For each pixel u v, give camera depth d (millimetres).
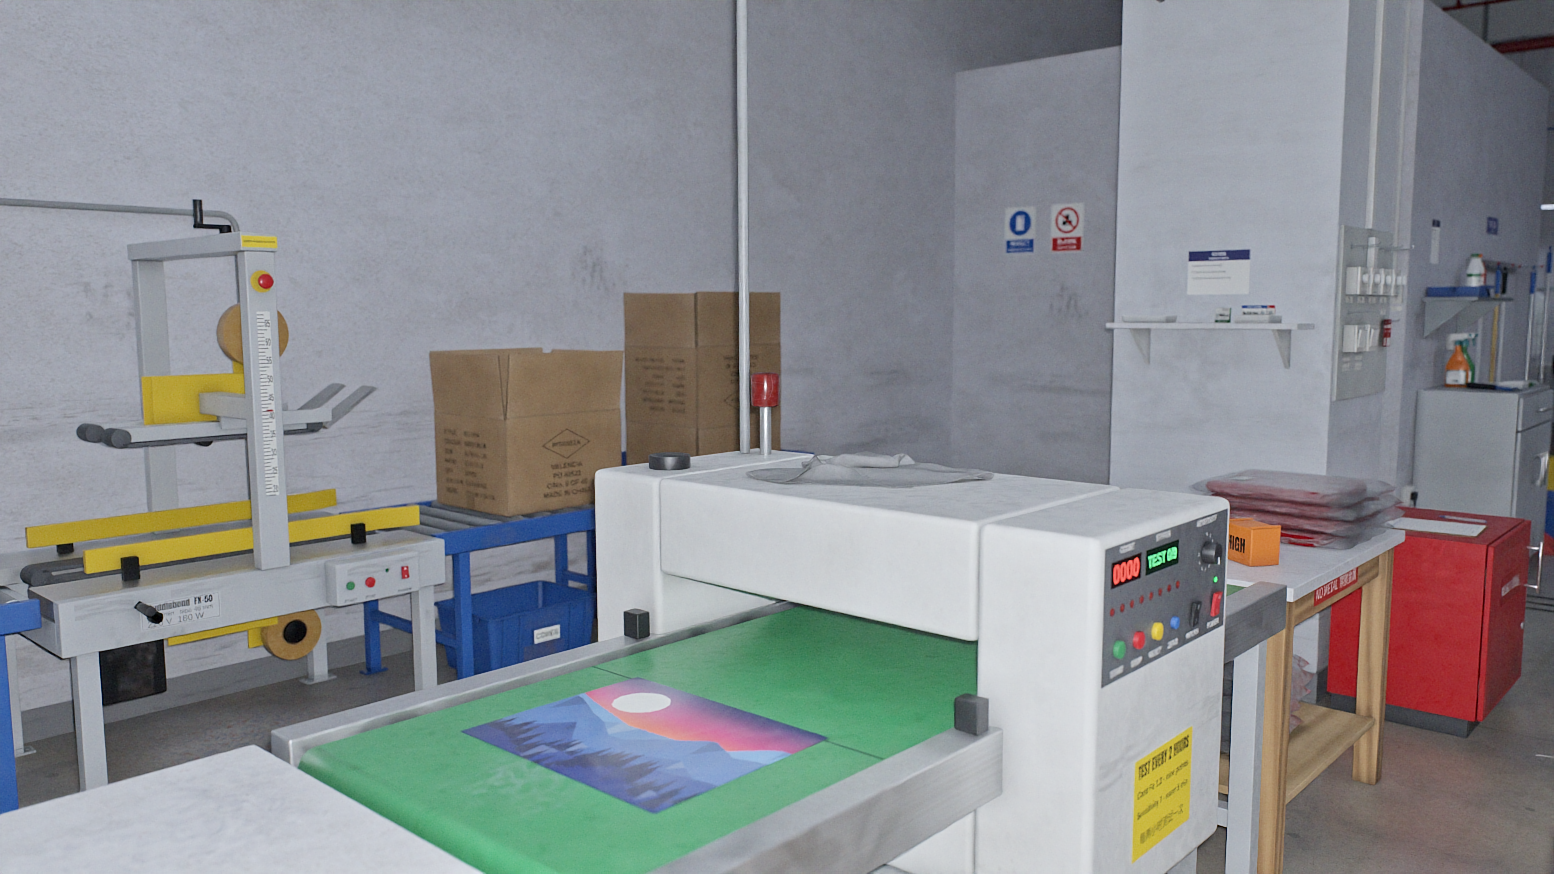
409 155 4327
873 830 1415
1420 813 2995
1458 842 2832
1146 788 1676
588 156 4941
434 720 1707
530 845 1307
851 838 1383
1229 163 3873
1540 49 11515
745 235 2374
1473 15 11360
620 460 4321
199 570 3170
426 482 4479
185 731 3615
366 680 4107
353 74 4144
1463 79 5885
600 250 5025
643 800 1424
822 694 1816
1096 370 6474
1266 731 2573
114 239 3609
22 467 3469
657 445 4845
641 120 5143
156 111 3672
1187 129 3958
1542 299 11403
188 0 3718
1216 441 3982
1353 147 3721
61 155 3486
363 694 3957
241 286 3100
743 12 2325
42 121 3443
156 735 3581
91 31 3521
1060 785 1575
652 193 5221
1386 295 4070
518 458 3982
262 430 3137
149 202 3676
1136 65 4060
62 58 3469
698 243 5453
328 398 3759
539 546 4898
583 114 4906
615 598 2186
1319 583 2618
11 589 3201
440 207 4438
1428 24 5339
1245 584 2557
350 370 4216
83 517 3601
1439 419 5587
